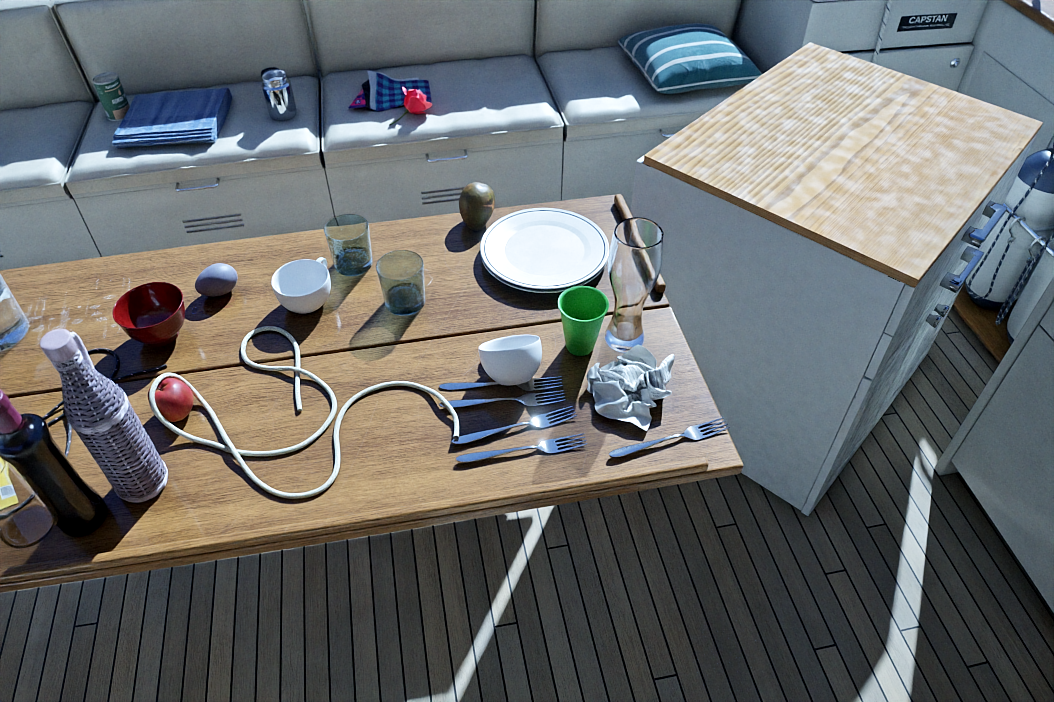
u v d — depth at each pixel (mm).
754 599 1792
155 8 2333
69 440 1221
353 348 1367
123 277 1502
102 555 1068
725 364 1854
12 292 1475
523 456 1207
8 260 2390
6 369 1333
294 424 1250
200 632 1743
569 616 1769
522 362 1237
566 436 1229
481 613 1775
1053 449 1619
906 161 1655
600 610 1778
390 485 1171
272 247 1562
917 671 1667
